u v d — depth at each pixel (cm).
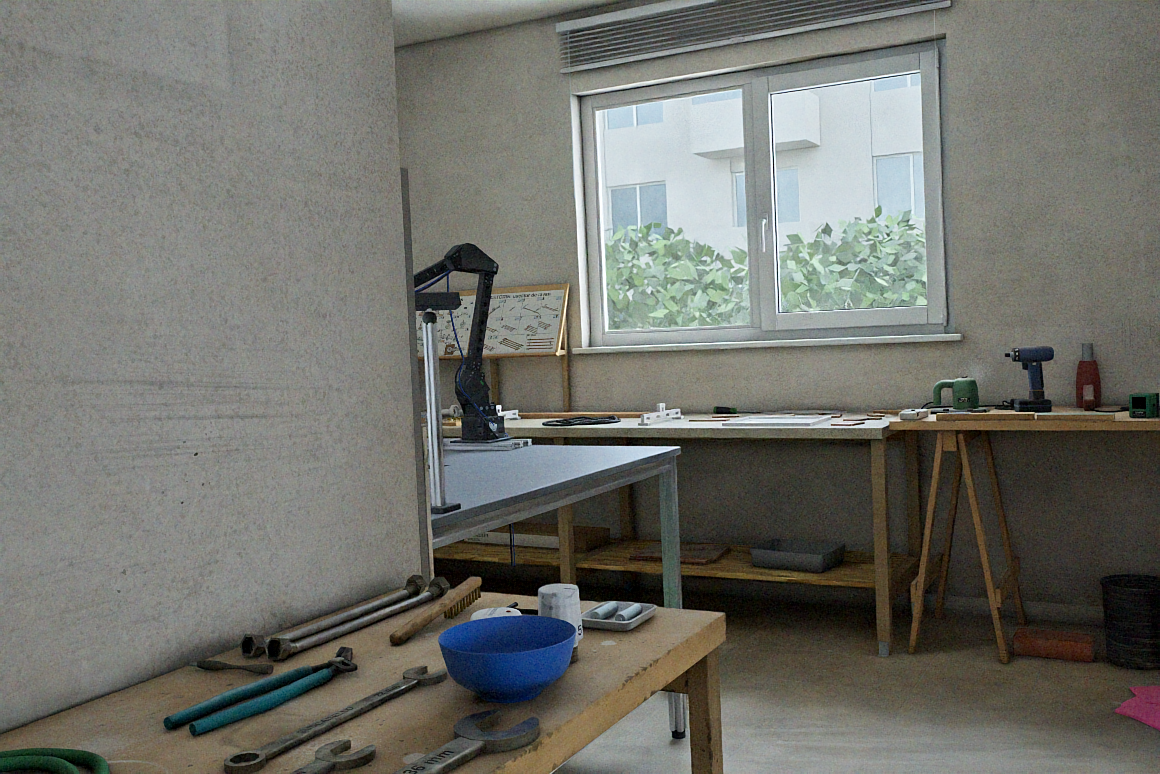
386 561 158.6
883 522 369.3
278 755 96.2
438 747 96.4
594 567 428.7
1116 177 383.8
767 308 452.9
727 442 458.1
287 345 141.6
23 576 108.4
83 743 101.3
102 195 117.3
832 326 440.6
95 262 116.4
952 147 408.9
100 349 116.8
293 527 141.9
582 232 489.6
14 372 108.0
